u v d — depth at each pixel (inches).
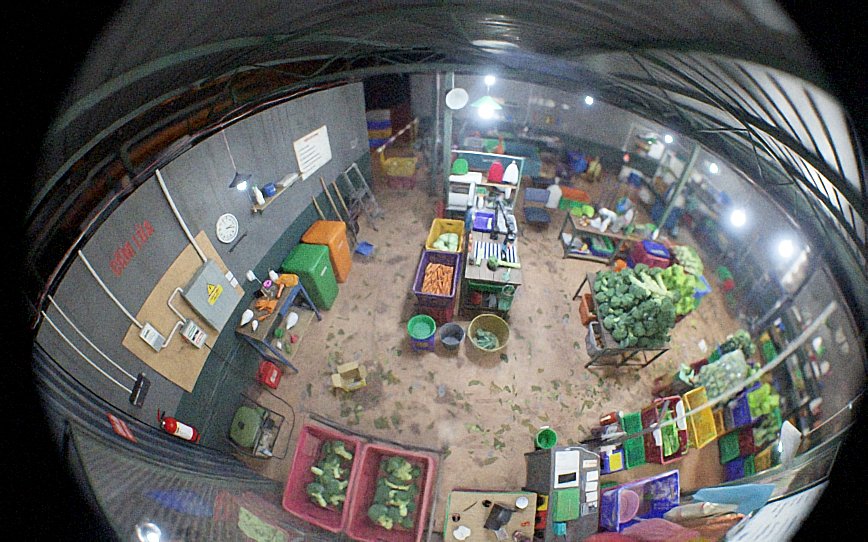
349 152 152.96
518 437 86.43
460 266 152.61
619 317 96.28
